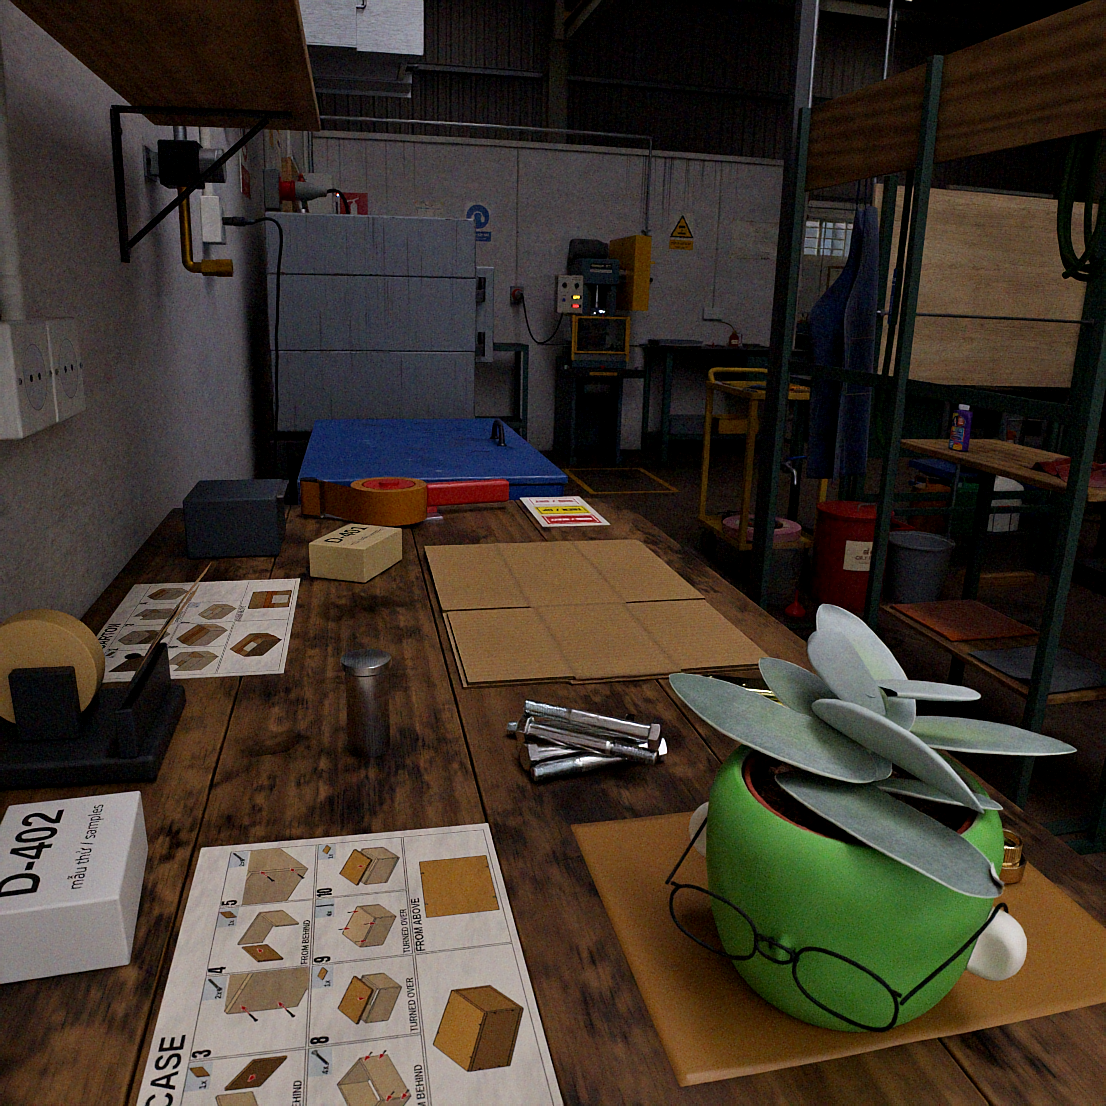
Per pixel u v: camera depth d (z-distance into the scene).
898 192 3.497
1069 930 0.459
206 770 0.600
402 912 0.466
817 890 0.356
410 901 0.475
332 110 9.507
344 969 0.423
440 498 1.322
